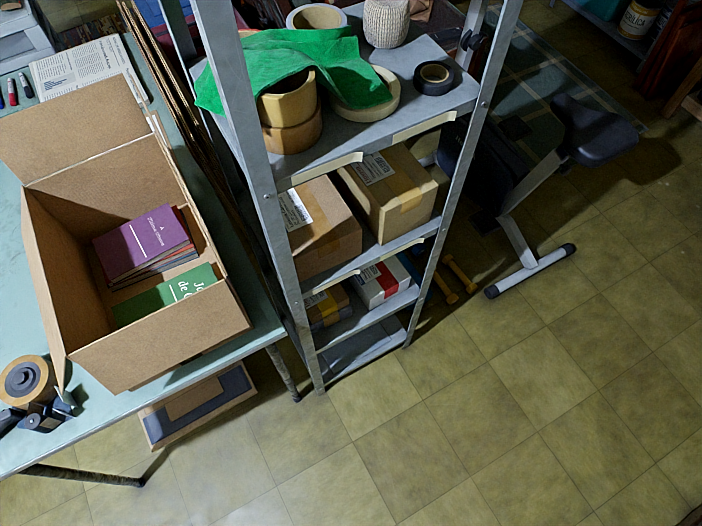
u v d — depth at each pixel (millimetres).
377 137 640
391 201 869
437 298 1850
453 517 1463
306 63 553
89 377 917
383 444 1577
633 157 2215
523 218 2039
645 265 1915
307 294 930
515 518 1458
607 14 2567
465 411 1629
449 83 668
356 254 952
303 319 1011
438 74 699
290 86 627
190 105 1145
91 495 1500
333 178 1052
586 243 1972
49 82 1335
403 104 672
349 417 1623
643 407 1625
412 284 1348
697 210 2055
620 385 1666
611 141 1235
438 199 2095
